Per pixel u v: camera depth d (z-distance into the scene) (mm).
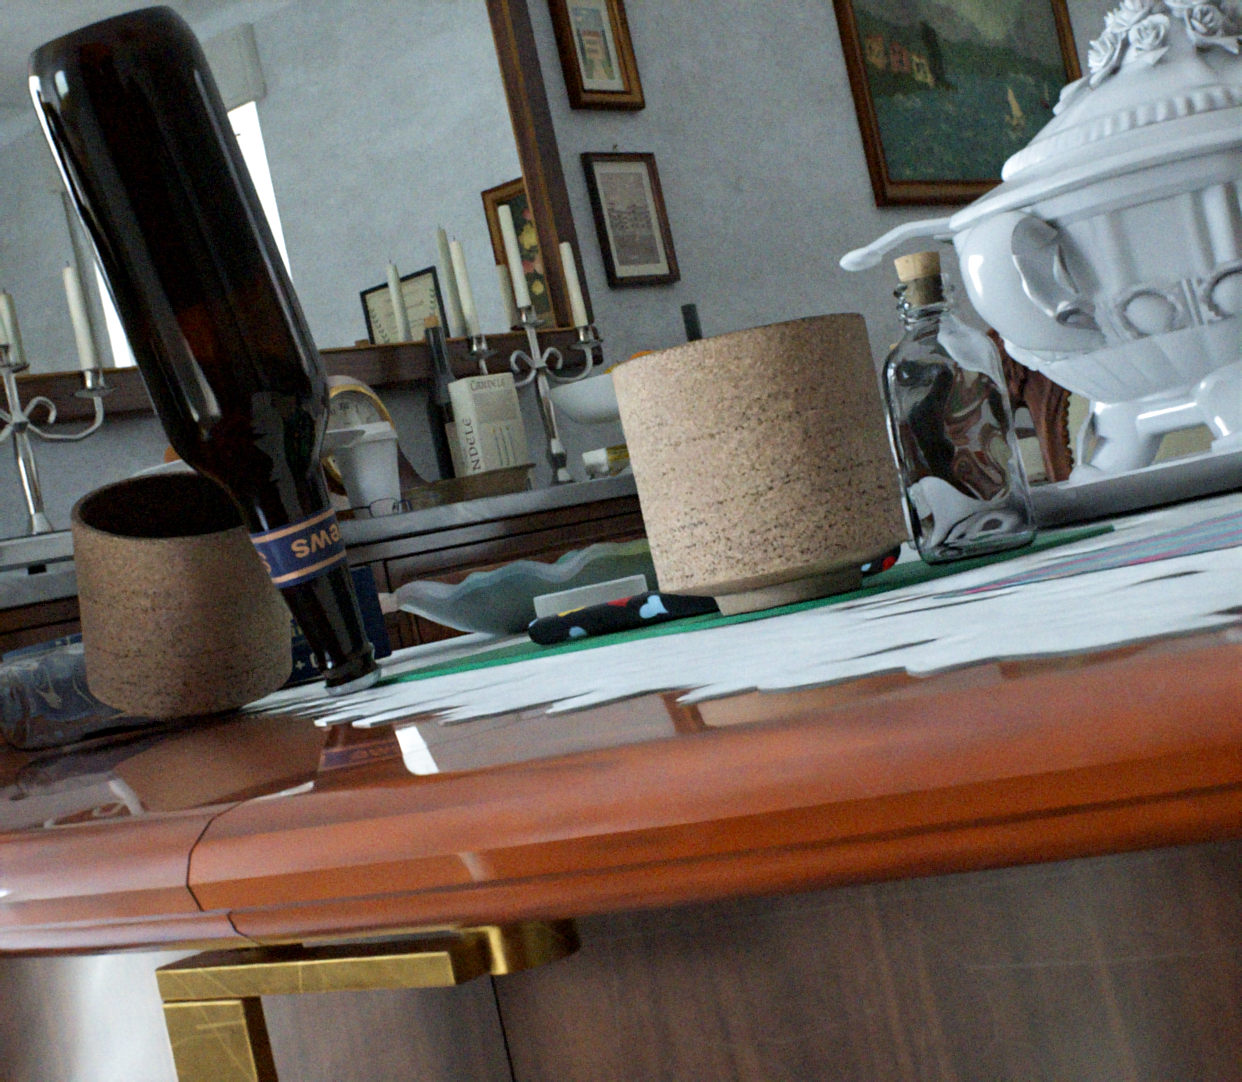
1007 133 5060
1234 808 282
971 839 298
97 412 2914
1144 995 348
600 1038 408
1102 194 910
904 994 370
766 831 306
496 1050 425
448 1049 434
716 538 649
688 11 4219
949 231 991
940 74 4878
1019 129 5106
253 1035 406
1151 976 348
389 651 1060
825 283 4416
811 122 4473
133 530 870
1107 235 919
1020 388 2135
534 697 498
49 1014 564
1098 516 914
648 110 4075
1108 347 948
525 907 341
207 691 825
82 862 398
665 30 4154
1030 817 292
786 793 304
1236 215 907
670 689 437
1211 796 282
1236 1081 343
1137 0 984
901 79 4751
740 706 356
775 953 382
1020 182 948
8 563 2340
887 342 4551
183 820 387
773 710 335
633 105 4006
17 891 410
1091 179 905
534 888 337
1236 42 952
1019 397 2137
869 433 659
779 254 4313
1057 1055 357
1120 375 960
